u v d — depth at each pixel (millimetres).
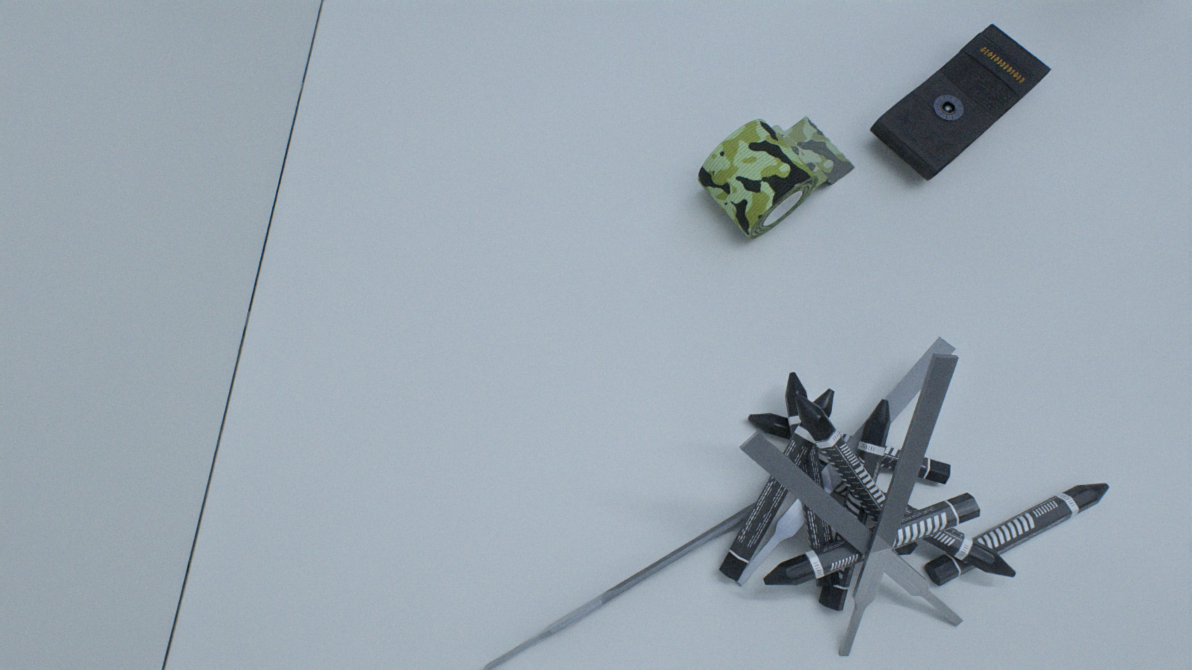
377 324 471
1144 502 436
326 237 490
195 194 406
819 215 494
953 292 477
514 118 518
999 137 513
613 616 417
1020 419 452
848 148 510
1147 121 516
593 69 530
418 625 416
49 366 311
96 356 338
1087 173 504
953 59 504
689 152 509
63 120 309
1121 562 426
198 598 421
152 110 365
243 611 418
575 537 431
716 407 454
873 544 379
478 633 415
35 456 308
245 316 470
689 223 492
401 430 450
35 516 311
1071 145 511
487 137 513
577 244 488
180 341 402
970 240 489
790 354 465
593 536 431
